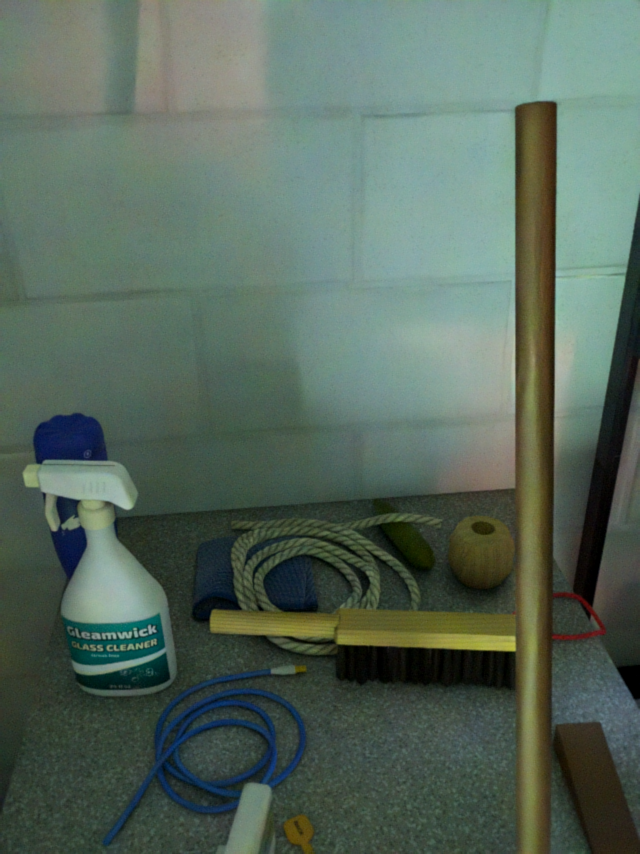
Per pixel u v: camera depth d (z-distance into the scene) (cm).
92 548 76.2
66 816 71.9
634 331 98.2
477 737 78.4
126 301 97.8
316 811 71.8
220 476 110.9
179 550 105.4
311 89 88.0
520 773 55.1
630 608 130.5
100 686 82.8
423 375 106.3
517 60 88.6
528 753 54.3
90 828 70.8
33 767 76.5
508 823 70.3
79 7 82.1
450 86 89.3
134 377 102.5
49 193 90.6
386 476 113.5
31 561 114.7
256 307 99.5
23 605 118.4
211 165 90.9
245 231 94.9
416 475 113.9
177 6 82.9
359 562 100.0
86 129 87.8
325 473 112.4
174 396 104.4
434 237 97.4
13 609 118.6
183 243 94.8
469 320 103.1
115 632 79.1
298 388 105.5
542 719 53.6
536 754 54.1
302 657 88.2
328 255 97.2
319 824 70.7
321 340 102.5
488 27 86.7
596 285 102.5
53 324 98.1
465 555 94.7
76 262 94.7
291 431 108.9
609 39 88.4
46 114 86.7
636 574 127.0
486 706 81.7
